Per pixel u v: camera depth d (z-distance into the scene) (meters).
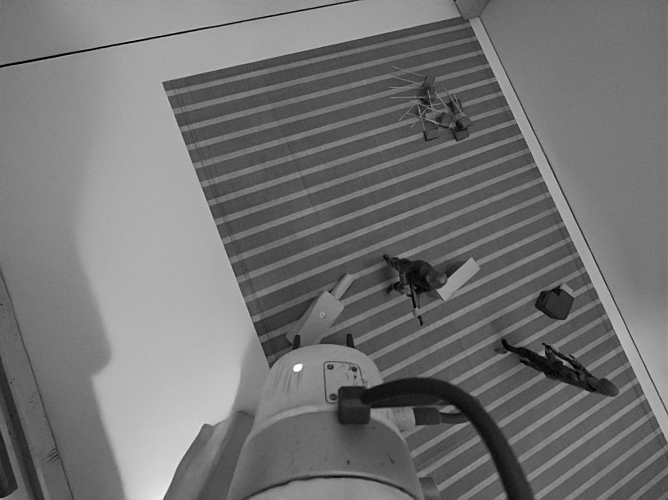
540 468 0.243
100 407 0.194
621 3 0.201
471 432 0.236
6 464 0.148
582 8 0.222
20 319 0.194
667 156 0.208
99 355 0.199
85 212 0.210
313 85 0.257
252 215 0.230
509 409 0.245
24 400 0.178
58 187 0.209
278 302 0.224
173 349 0.207
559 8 0.236
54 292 0.199
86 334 0.199
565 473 0.246
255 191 0.234
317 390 0.109
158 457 0.196
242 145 0.237
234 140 0.237
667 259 0.230
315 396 0.106
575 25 0.230
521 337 0.257
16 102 0.213
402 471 0.078
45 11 0.193
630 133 0.223
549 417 0.251
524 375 0.252
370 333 0.233
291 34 0.262
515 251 0.269
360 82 0.266
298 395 0.108
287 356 0.138
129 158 0.221
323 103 0.256
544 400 0.252
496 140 0.284
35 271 0.199
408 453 0.091
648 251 0.240
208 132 0.234
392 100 0.269
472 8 0.286
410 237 0.252
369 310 0.236
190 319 0.212
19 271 0.197
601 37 0.218
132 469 0.192
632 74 0.209
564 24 0.237
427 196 0.261
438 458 0.229
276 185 0.237
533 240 0.275
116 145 0.221
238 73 0.246
